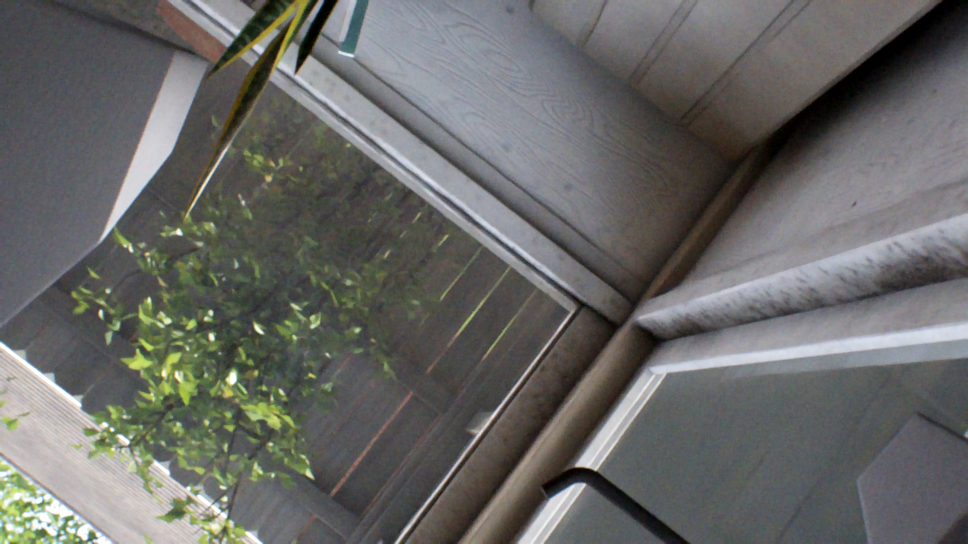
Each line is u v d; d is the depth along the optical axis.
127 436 3.457
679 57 1.544
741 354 1.258
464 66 1.838
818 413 1.040
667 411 1.530
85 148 0.072
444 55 1.836
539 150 1.833
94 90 0.068
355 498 4.048
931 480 0.098
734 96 1.535
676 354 1.537
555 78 1.856
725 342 1.351
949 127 1.067
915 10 1.123
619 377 1.697
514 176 1.821
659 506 1.266
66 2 0.063
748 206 1.677
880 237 0.917
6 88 0.057
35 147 0.065
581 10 1.619
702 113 1.647
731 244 1.590
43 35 0.058
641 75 1.687
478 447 1.750
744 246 1.504
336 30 1.818
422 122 1.806
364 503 4.049
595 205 1.832
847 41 1.247
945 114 1.109
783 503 0.966
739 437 1.189
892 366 0.965
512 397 1.784
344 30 1.455
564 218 1.821
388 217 3.472
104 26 0.064
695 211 1.853
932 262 0.878
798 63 1.354
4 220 0.066
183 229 3.396
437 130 1.807
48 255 0.076
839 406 1.007
